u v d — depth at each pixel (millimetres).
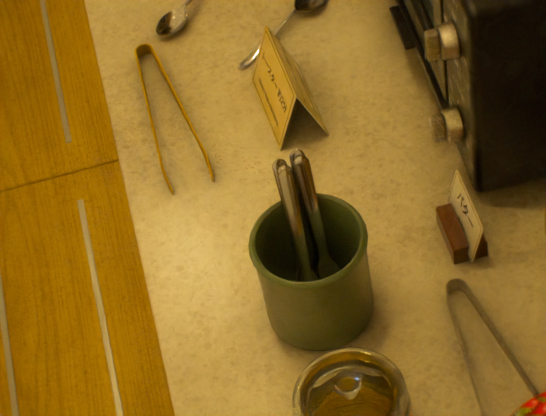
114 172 1382
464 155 1215
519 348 1129
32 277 1313
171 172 1304
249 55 1382
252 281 1210
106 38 1432
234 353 1166
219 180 1289
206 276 1221
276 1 1430
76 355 1250
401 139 1288
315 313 1105
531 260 1181
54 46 1511
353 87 1338
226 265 1225
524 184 1234
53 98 1461
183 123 1341
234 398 1138
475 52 1080
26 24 1540
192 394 1146
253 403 1132
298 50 1381
